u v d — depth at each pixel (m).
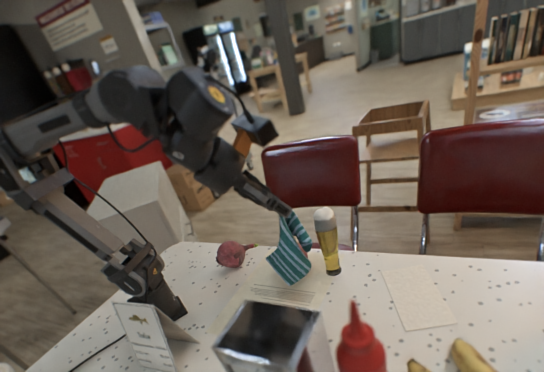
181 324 0.668
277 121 5.761
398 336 0.515
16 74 3.435
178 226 1.662
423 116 1.572
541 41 1.378
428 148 0.959
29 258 3.227
